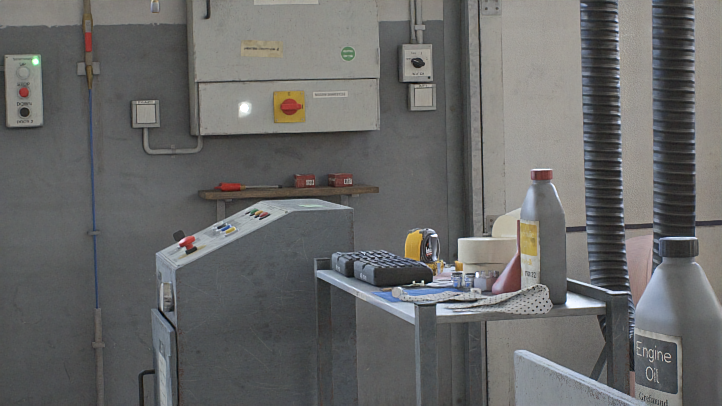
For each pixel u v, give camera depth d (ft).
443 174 17.619
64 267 16.786
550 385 5.581
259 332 11.864
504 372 17.667
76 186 16.773
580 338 17.843
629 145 17.860
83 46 16.721
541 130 17.631
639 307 5.280
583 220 17.785
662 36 10.040
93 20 16.730
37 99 16.403
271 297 11.871
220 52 16.485
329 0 16.703
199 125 16.513
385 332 17.563
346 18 16.751
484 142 17.493
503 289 9.636
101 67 16.771
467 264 10.148
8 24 16.547
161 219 16.980
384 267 10.302
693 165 10.128
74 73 16.714
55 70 16.671
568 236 17.756
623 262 11.198
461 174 17.650
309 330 11.944
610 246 11.177
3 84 16.564
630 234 17.912
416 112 17.521
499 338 17.636
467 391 11.784
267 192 16.545
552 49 17.614
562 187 17.714
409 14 17.453
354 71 16.795
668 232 10.122
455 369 17.740
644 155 17.903
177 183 16.998
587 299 9.357
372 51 16.827
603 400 5.091
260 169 17.182
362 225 17.451
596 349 17.889
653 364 5.193
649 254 16.113
